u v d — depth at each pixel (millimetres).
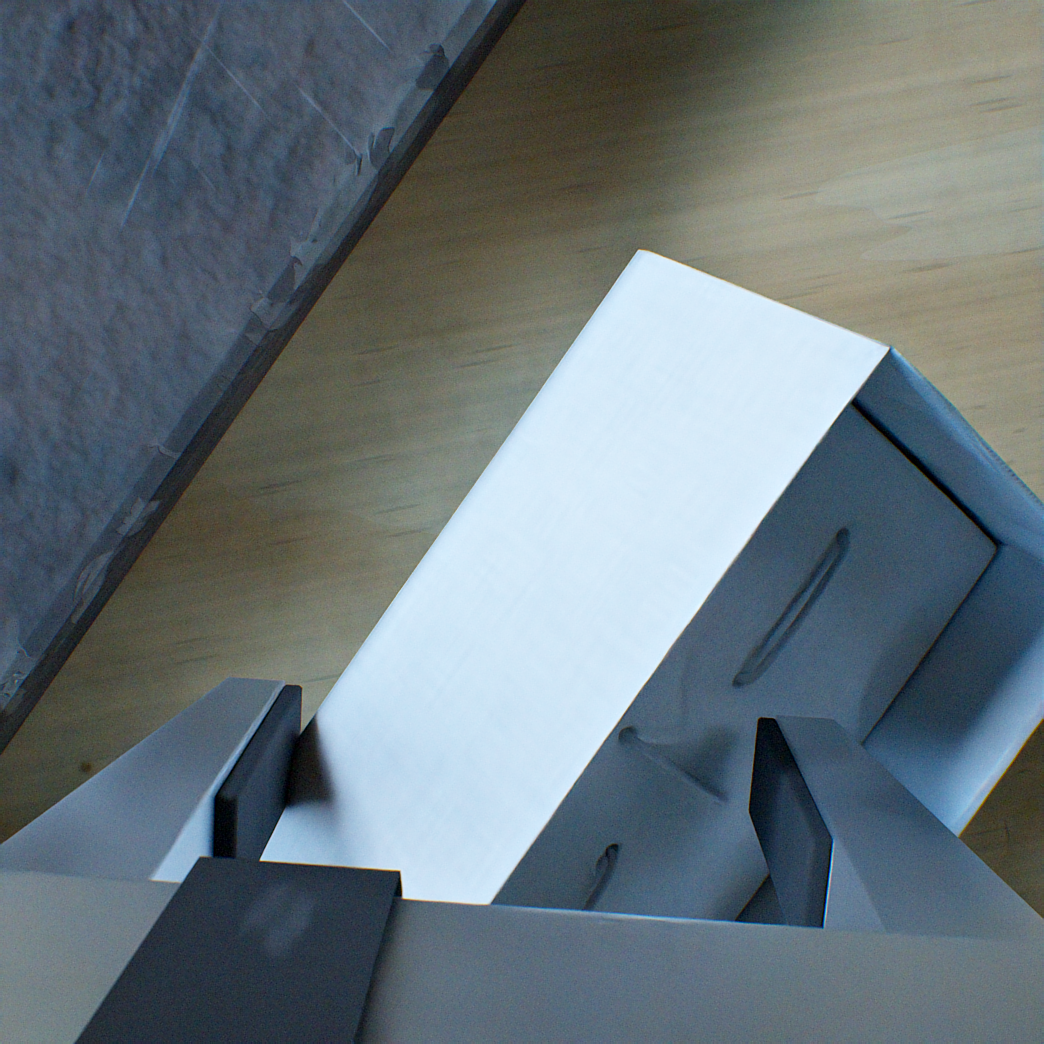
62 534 152
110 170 148
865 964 53
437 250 177
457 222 177
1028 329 184
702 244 179
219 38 148
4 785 179
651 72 177
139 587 178
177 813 114
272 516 178
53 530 152
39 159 148
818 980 51
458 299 178
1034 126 181
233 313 151
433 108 153
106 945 50
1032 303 184
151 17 147
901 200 181
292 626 180
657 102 177
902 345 183
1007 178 182
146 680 179
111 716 179
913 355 183
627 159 178
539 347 179
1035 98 181
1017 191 182
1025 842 191
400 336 177
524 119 176
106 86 148
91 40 147
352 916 52
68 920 52
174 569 178
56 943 50
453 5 150
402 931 53
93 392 151
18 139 147
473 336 178
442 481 180
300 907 52
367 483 179
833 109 179
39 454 151
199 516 178
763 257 180
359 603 180
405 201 176
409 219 176
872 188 180
